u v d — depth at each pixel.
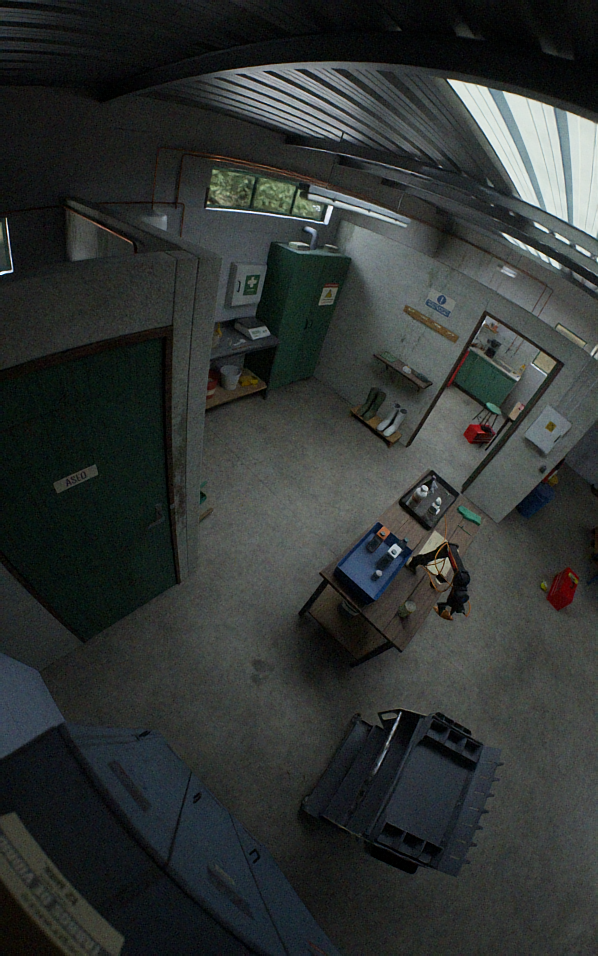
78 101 1.215
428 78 0.626
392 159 1.982
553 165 0.830
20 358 0.708
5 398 0.735
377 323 4.043
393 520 2.426
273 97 1.308
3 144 1.102
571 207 1.213
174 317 1.019
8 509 0.937
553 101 0.356
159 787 0.709
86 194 1.736
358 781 1.372
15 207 1.440
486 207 2.340
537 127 0.624
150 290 0.887
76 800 0.371
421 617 1.920
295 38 0.568
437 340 3.601
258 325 3.673
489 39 0.337
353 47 0.519
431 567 2.196
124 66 0.880
